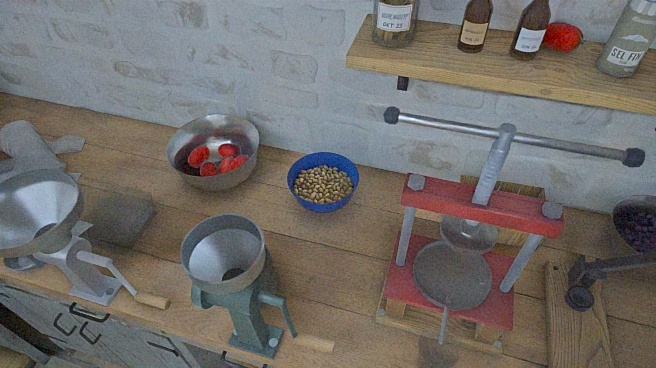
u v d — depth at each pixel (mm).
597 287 893
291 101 1098
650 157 909
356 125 1099
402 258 812
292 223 1053
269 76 1067
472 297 783
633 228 962
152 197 1120
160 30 1065
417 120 565
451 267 826
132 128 1312
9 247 659
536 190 1029
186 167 1147
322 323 879
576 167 987
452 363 819
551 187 1049
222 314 897
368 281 941
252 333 784
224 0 944
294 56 996
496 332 776
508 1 766
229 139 1207
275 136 1219
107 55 1186
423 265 823
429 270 823
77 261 809
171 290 937
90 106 1386
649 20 619
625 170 955
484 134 548
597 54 736
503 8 777
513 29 804
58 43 1214
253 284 666
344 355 834
